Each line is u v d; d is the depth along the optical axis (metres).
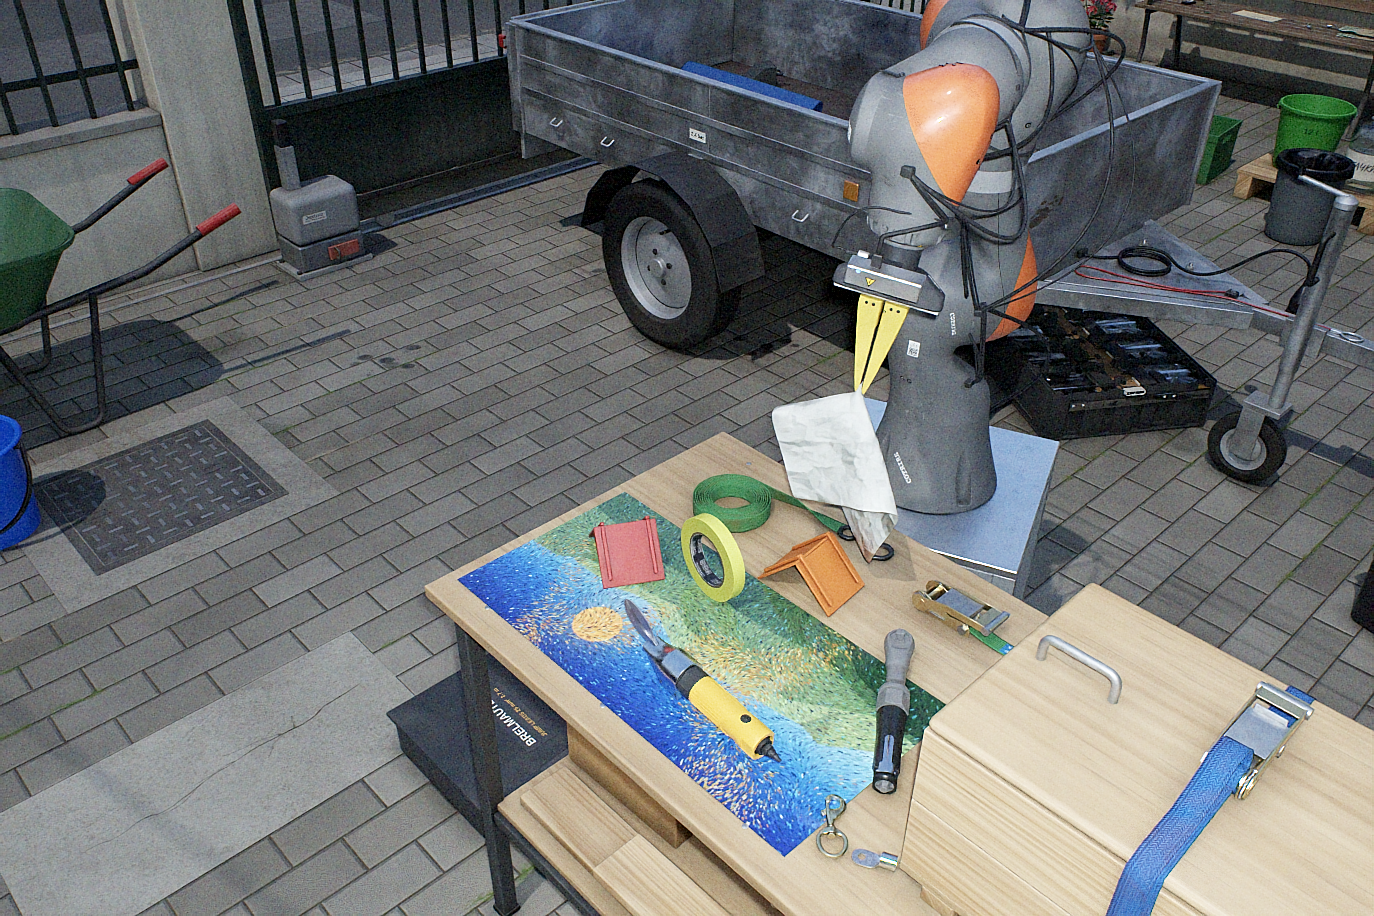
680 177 3.413
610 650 1.512
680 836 1.791
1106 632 1.183
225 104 4.028
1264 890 0.931
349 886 2.083
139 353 3.720
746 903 1.721
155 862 2.122
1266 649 2.611
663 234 3.600
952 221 1.310
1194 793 0.982
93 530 2.945
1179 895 0.936
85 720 2.411
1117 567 2.851
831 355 3.738
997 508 1.968
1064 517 3.020
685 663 1.417
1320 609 2.726
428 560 2.856
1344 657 2.592
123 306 3.991
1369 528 2.989
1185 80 3.475
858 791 1.322
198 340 3.794
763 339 3.827
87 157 3.817
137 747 2.350
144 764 2.313
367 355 3.717
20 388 3.532
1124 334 3.562
